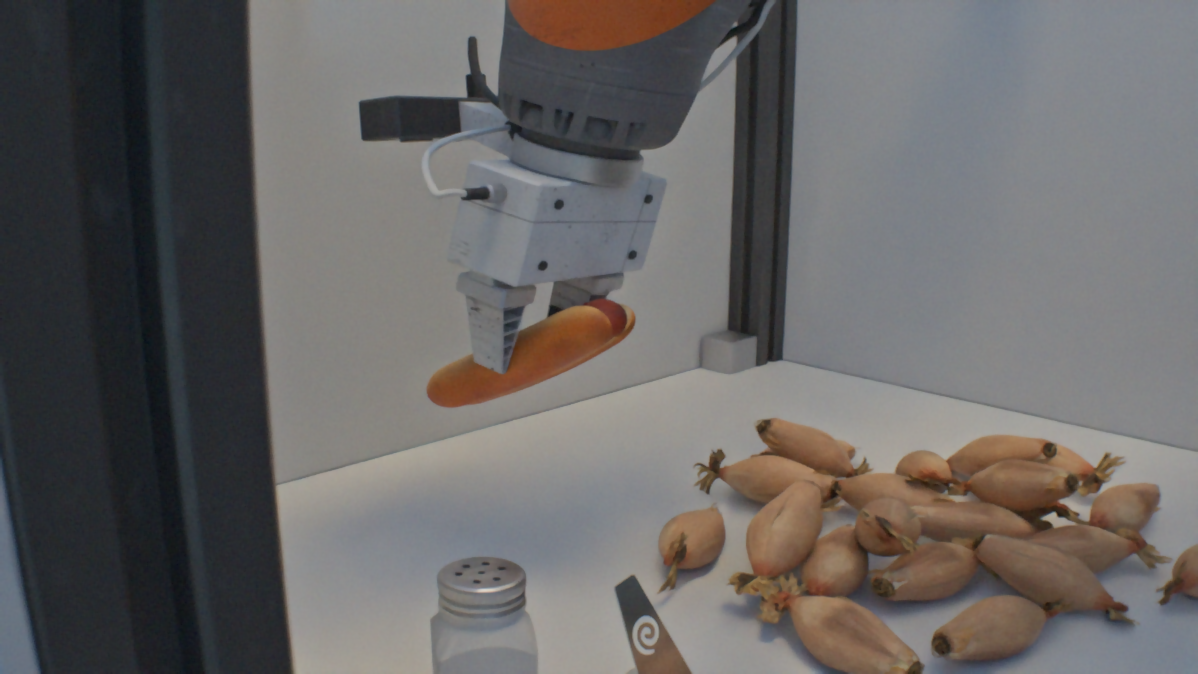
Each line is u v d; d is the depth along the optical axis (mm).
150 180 161
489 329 681
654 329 1172
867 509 730
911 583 699
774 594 682
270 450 181
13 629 156
